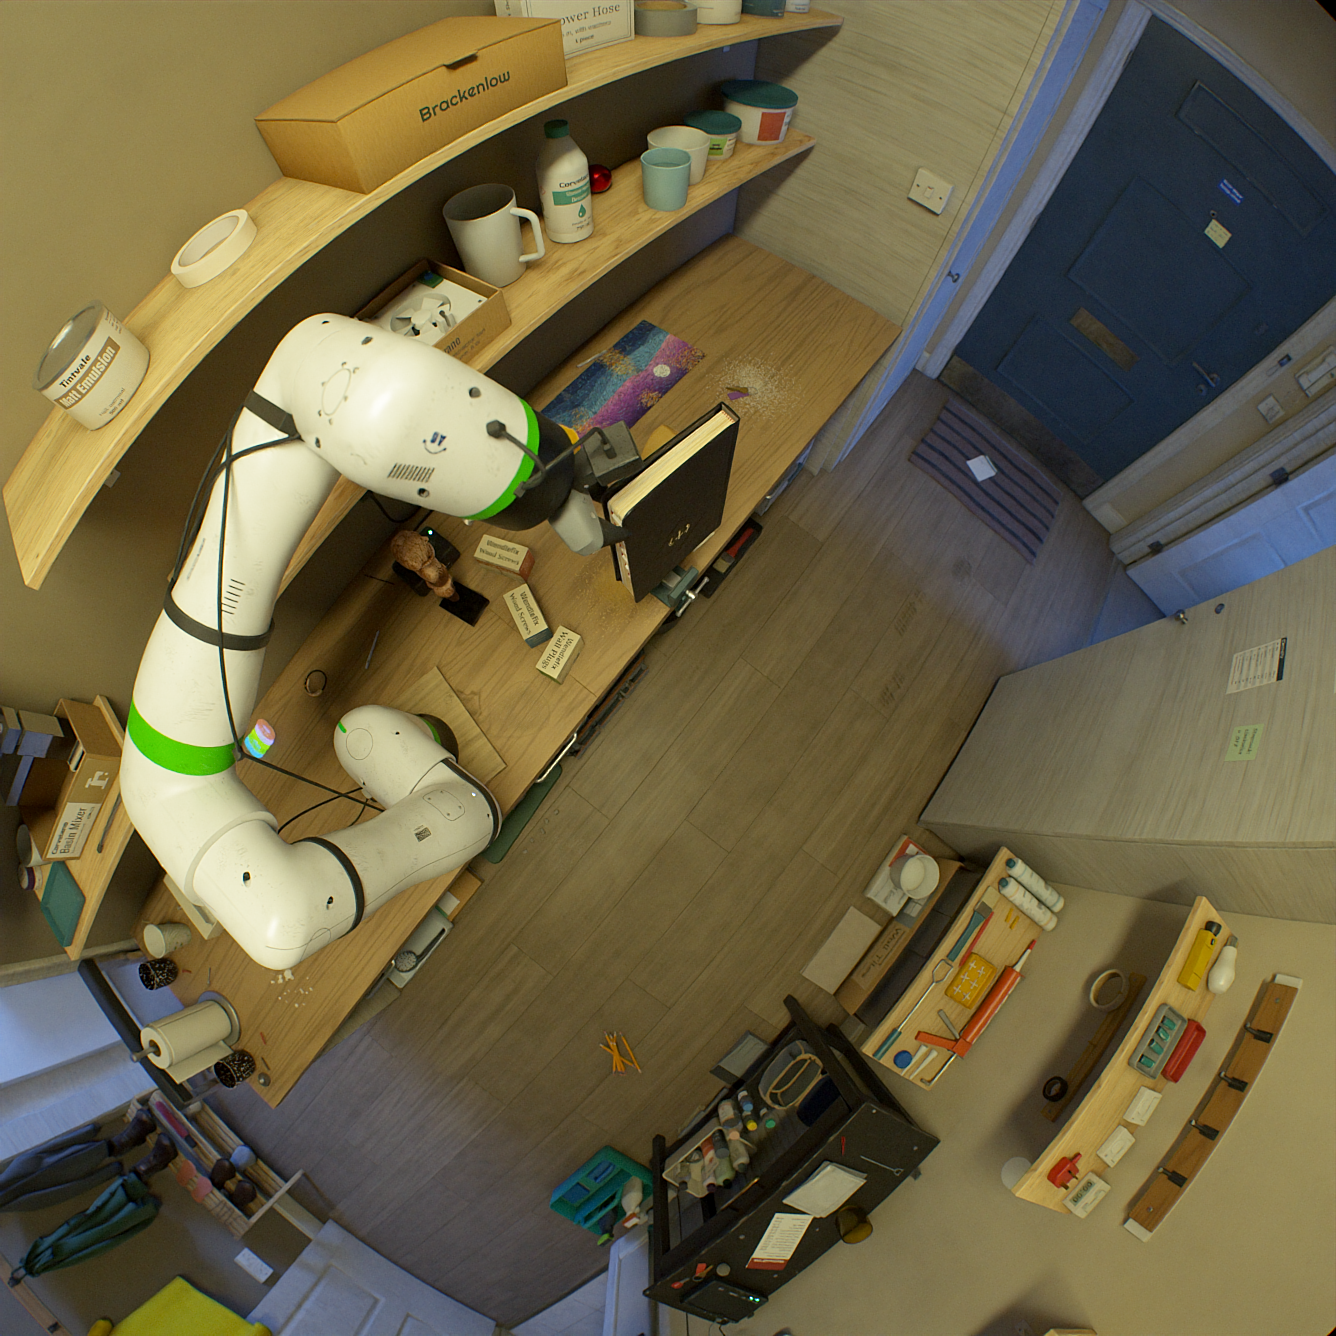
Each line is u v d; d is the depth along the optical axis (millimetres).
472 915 1774
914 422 2146
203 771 401
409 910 980
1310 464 882
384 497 1036
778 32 511
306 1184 1497
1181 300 1010
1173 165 652
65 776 597
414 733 818
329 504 678
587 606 1095
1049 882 1279
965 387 2107
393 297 692
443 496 344
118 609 602
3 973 514
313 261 543
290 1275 1018
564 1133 1607
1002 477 2093
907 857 1677
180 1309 515
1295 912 454
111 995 757
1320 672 464
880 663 1938
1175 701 853
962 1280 523
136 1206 759
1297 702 502
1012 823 1219
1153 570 1859
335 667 1074
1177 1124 438
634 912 1779
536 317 738
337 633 1088
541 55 360
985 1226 607
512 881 1799
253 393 322
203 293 361
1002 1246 532
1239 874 555
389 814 623
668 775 1868
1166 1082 524
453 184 617
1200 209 697
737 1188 1263
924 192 858
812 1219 868
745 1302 783
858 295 1281
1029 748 1363
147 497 555
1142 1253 287
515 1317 1364
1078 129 797
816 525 2042
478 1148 1584
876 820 1830
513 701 1059
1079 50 493
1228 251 722
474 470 337
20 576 410
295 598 984
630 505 564
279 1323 753
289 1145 1540
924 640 1954
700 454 569
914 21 489
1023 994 1072
